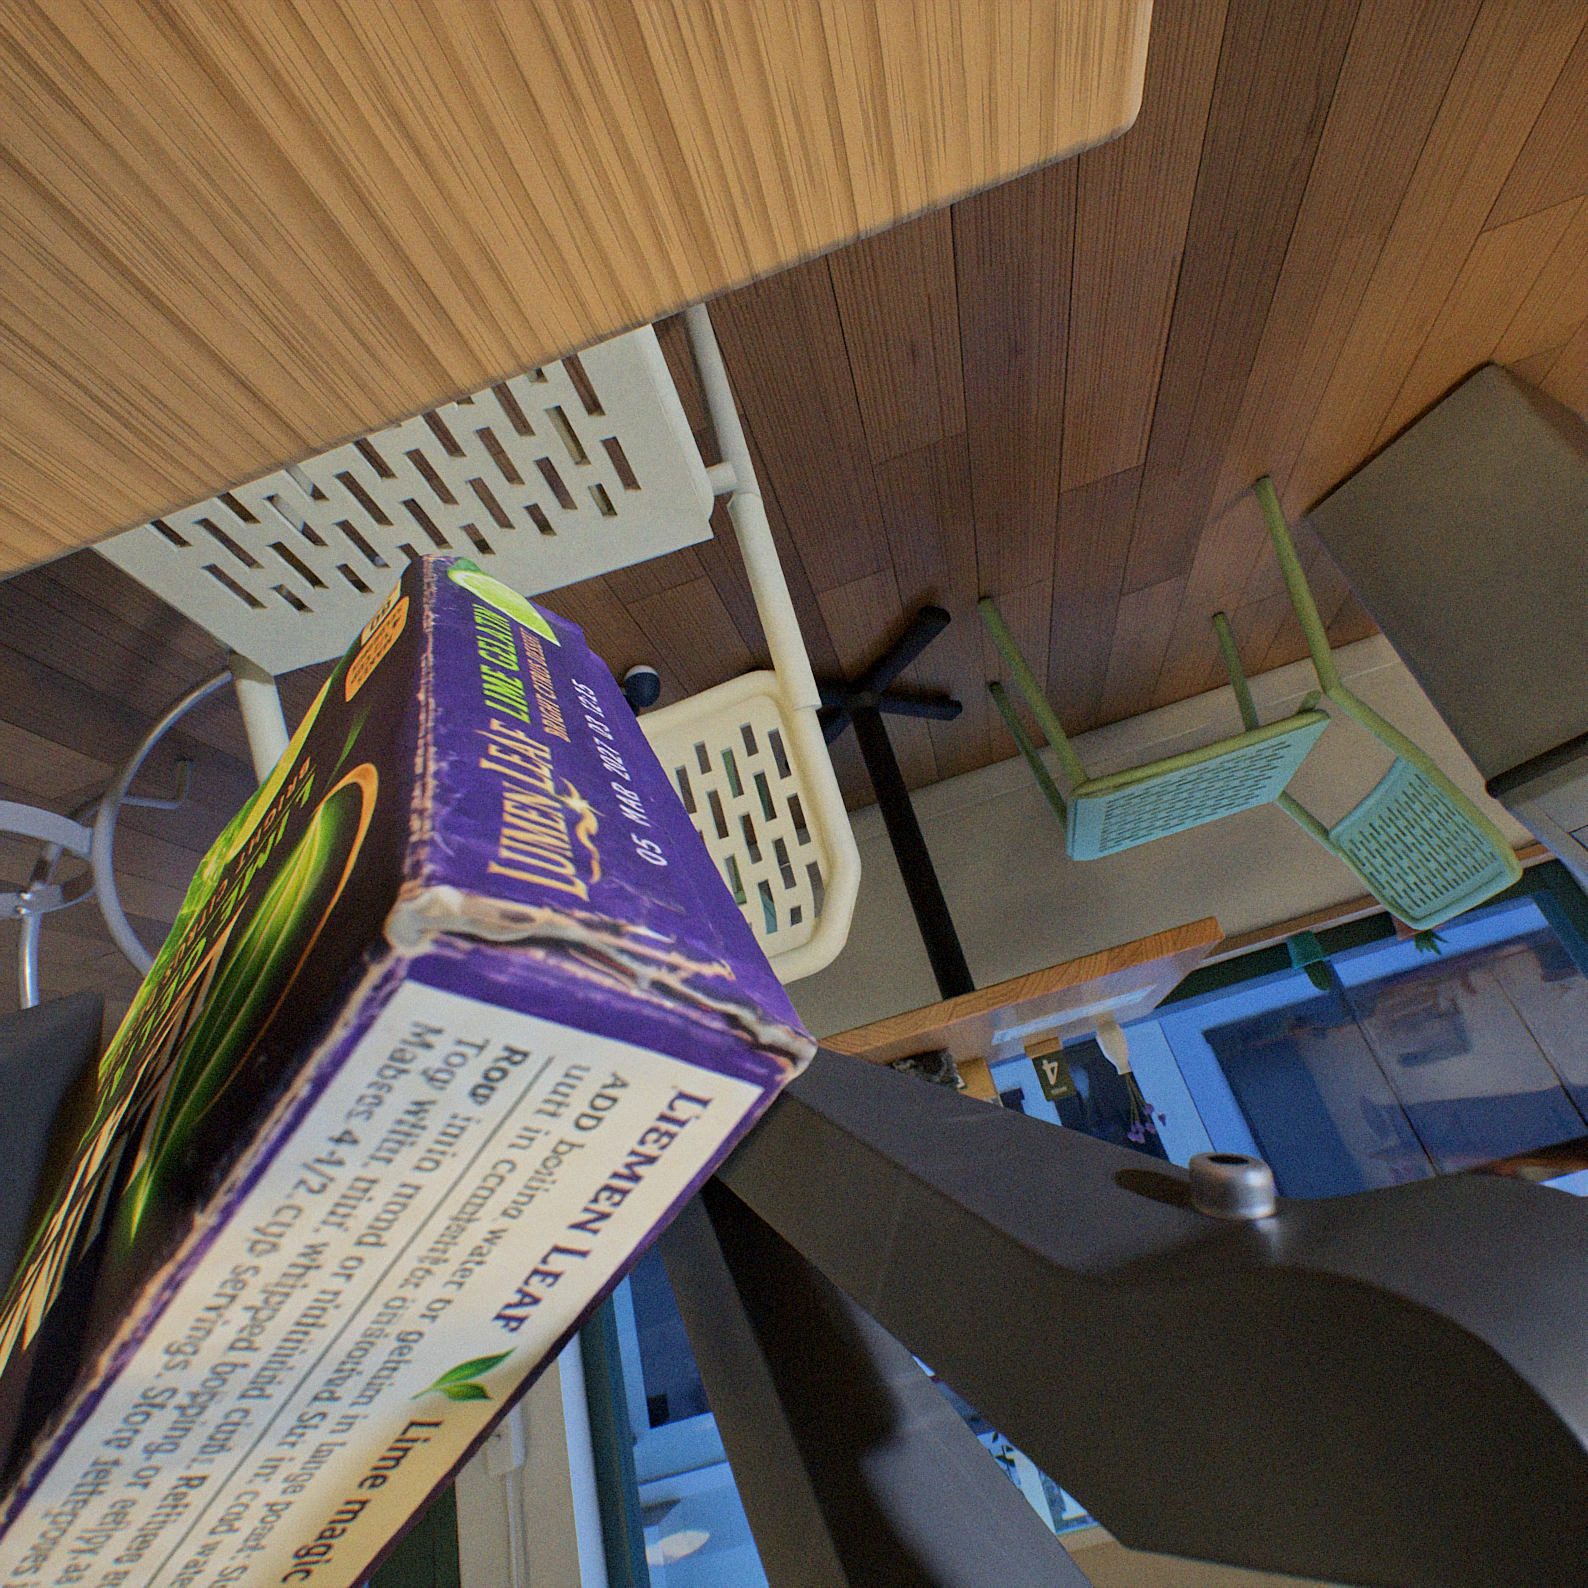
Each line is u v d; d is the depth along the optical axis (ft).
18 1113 0.171
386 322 0.501
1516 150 3.392
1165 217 3.251
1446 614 4.557
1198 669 6.818
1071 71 0.478
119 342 0.473
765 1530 0.184
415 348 0.518
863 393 3.605
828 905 1.964
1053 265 3.307
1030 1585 0.173
